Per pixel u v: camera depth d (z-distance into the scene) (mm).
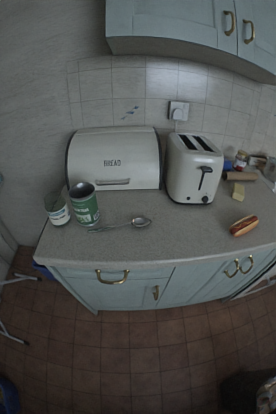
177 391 487
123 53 477
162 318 956
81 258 383
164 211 516
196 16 211
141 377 605
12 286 1047
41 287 1097
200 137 556
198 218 489
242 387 266
